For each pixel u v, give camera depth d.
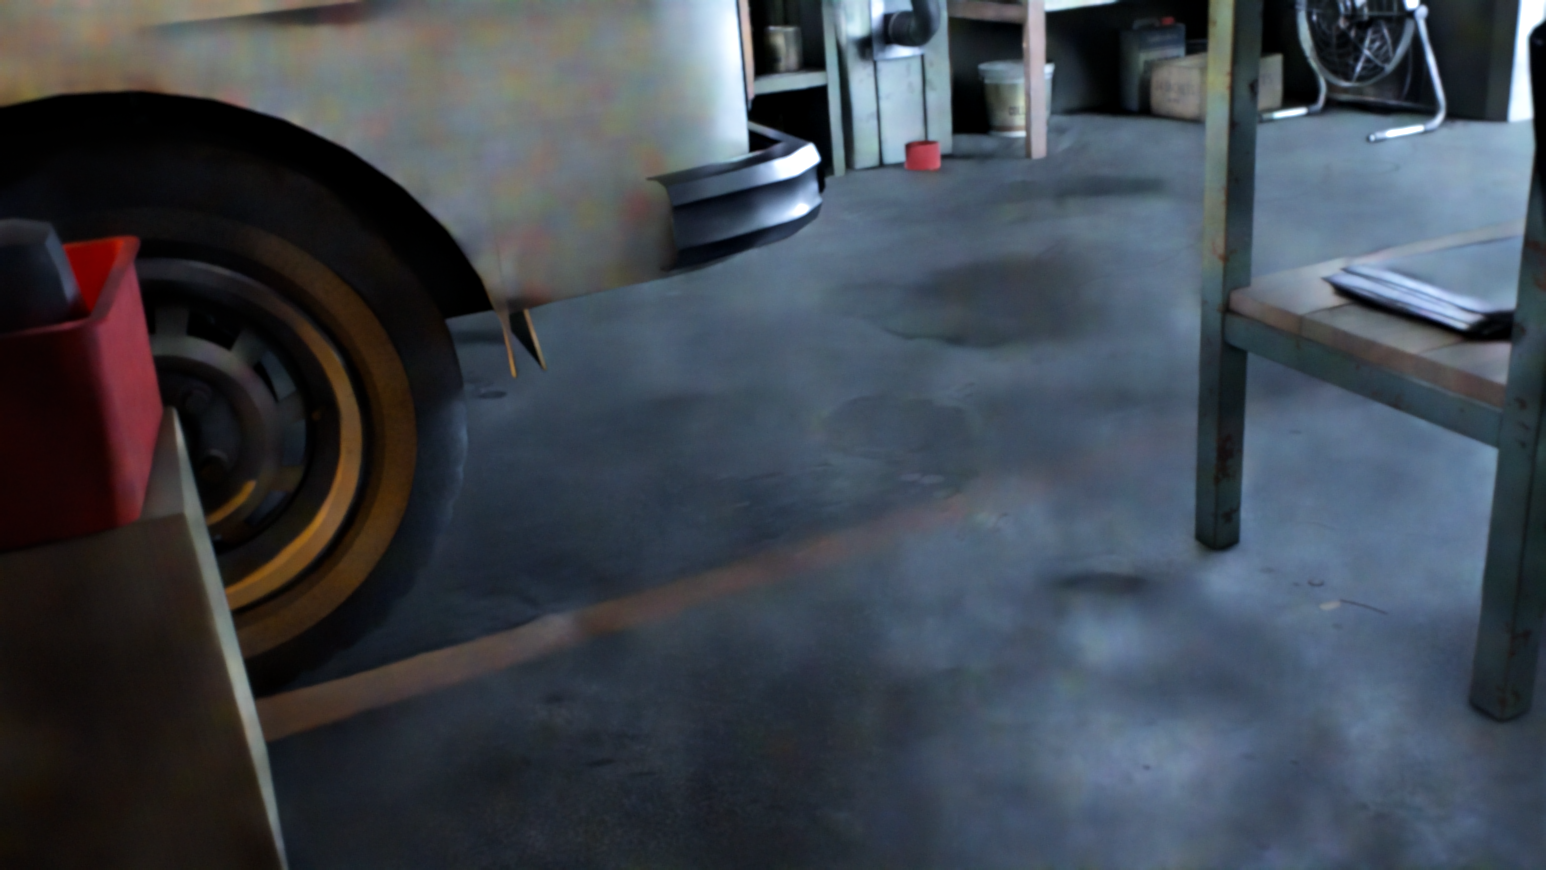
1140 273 2.559
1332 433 1.809
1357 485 1.660
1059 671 1.339
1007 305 2.447
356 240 1.304
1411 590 1.423
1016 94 3.868
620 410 2.121
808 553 1.619
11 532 0.922
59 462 0.915
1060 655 1.366
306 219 1.277
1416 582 1.437
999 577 1.524
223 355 1.307
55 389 0.897
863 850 1.119
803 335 2.389
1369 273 1.368
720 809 1.185
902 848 1.118
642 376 2.261
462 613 1.555
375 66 1.241
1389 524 1.561
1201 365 1.487
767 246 2.990
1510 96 3.493
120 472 0.935
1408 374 1.227
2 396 0.888
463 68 1.274
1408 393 1.224
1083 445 1.843
